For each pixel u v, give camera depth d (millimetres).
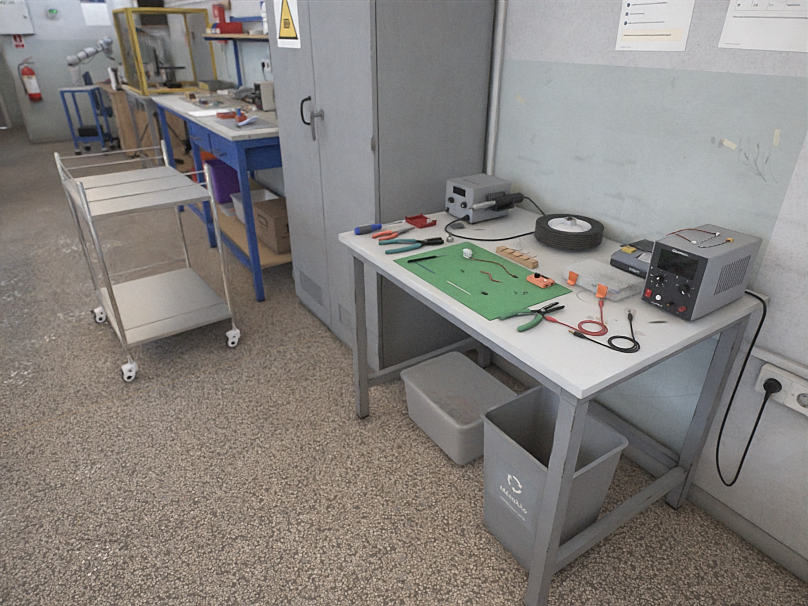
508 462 1366
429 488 1720
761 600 1378
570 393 1021
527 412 1524
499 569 1461
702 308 1180
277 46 2230
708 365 1505
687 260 1145
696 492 1640
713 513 1608
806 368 1280
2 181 5248
